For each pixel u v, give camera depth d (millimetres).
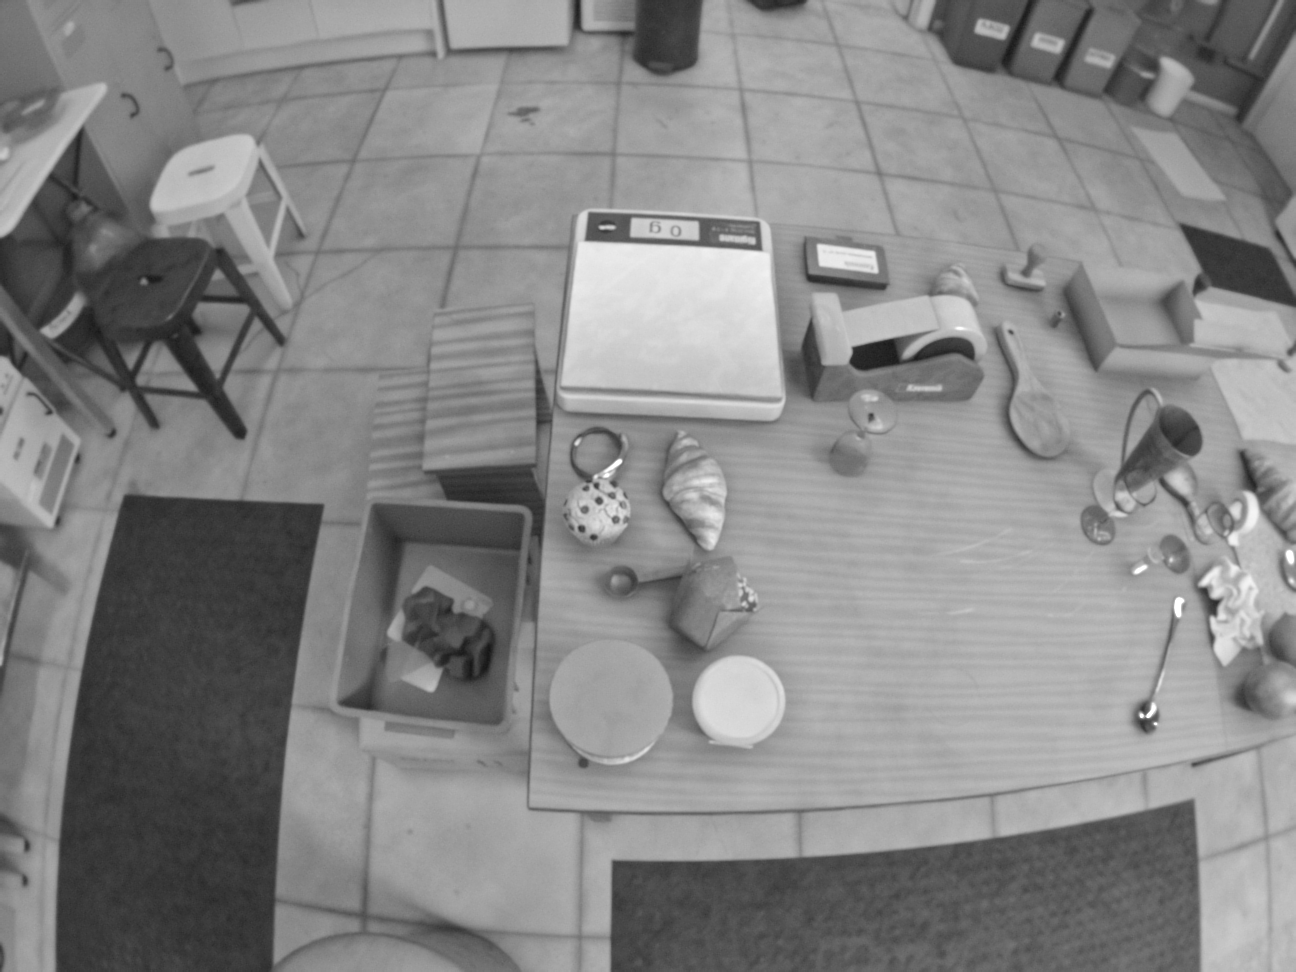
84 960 1170
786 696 727
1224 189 2703
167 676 1534
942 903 1397
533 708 711
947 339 810
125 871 1299
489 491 1491
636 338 854
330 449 1844
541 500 1547
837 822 1488
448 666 1340
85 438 1821
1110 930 1345
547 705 713
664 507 817
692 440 826
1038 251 943
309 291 2086
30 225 1895
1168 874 1400
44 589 1600
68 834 1314
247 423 1868
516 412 1426
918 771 694
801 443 862
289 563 1692
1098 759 698
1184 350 811
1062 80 2879
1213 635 766
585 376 827
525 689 1334
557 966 1321
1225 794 1492
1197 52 2779
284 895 1337
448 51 2715
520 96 2558
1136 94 2862
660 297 884
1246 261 2460
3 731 1405
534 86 2592
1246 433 914
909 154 2513
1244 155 2904
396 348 1997
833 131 2542
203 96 2609
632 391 825
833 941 1361
